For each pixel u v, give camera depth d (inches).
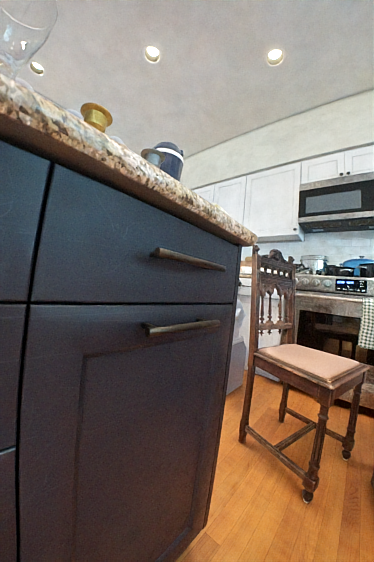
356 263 61.27
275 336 65.26
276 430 40.65
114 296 9.80
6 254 6.54
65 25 52.70
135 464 11.45
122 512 10.77
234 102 77.86
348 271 55.66
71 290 8.27
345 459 32.25
